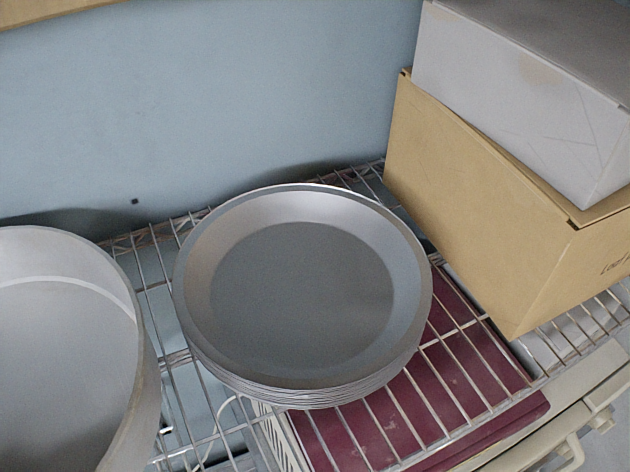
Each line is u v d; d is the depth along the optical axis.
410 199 0.538
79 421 0.360
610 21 0.399
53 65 0.371
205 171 0.529
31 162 0.420
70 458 0.336
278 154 0.561
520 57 0.329
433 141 0.462
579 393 0.559
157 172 0.500
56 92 0.388
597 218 0.323
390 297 0.424
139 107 0.439
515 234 0.384
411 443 0.479
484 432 0.485
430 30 0.405
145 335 0.341
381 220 0.462
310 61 0.492
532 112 0.339
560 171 0.334
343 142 0.595
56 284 0.462
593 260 0.383
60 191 0.457
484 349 0.566
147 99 0.437
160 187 0.515
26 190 0.437
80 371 0.393
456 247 0.476
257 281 0.433
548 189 0.345
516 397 0.393
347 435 0.487
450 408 0.508
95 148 0.445
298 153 0.574
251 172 0.561
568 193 0.334
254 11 0.425
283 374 0.349
